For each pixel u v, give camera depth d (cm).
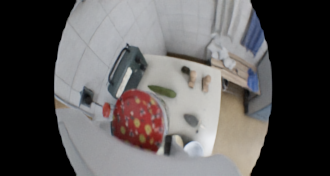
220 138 78.3
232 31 49.2
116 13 34.5
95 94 34.2
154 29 82.6
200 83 37.4
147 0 56.6
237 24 38.2
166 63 46.6
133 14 48.4
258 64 43.7
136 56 37.4
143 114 7.8
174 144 7.7
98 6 20.8
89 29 21.5
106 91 42.5
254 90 42.5
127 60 35.1
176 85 40.6
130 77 37.8
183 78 40.7
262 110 30.1
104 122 7.9
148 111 7.7
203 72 38.7
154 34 85.2
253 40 32.3
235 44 59.6
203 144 28.1
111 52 40.8
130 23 48.9
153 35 83.8
